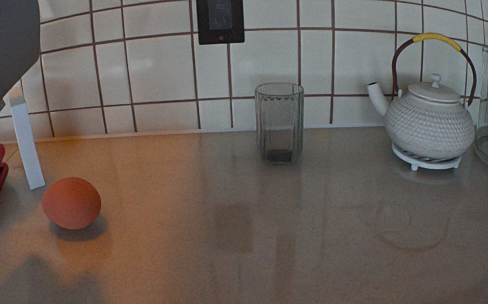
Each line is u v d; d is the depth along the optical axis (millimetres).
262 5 568
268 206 441
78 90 626
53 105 637
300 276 333
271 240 384
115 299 311
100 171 540
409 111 472
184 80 620
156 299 313
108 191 487
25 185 506
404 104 487
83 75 615
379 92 525
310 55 600
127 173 531
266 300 309
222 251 372
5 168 505
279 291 318
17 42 242
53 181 516
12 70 250
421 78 611
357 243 368
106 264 356
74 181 392
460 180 457
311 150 569
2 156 497
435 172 484
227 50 600
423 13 561
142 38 592
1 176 488
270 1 565
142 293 320
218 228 407
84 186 392
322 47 594
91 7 567
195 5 568
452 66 596
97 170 543
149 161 562
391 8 560
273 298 310
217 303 308
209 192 476
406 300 286
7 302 284
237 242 384
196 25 582
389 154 543
